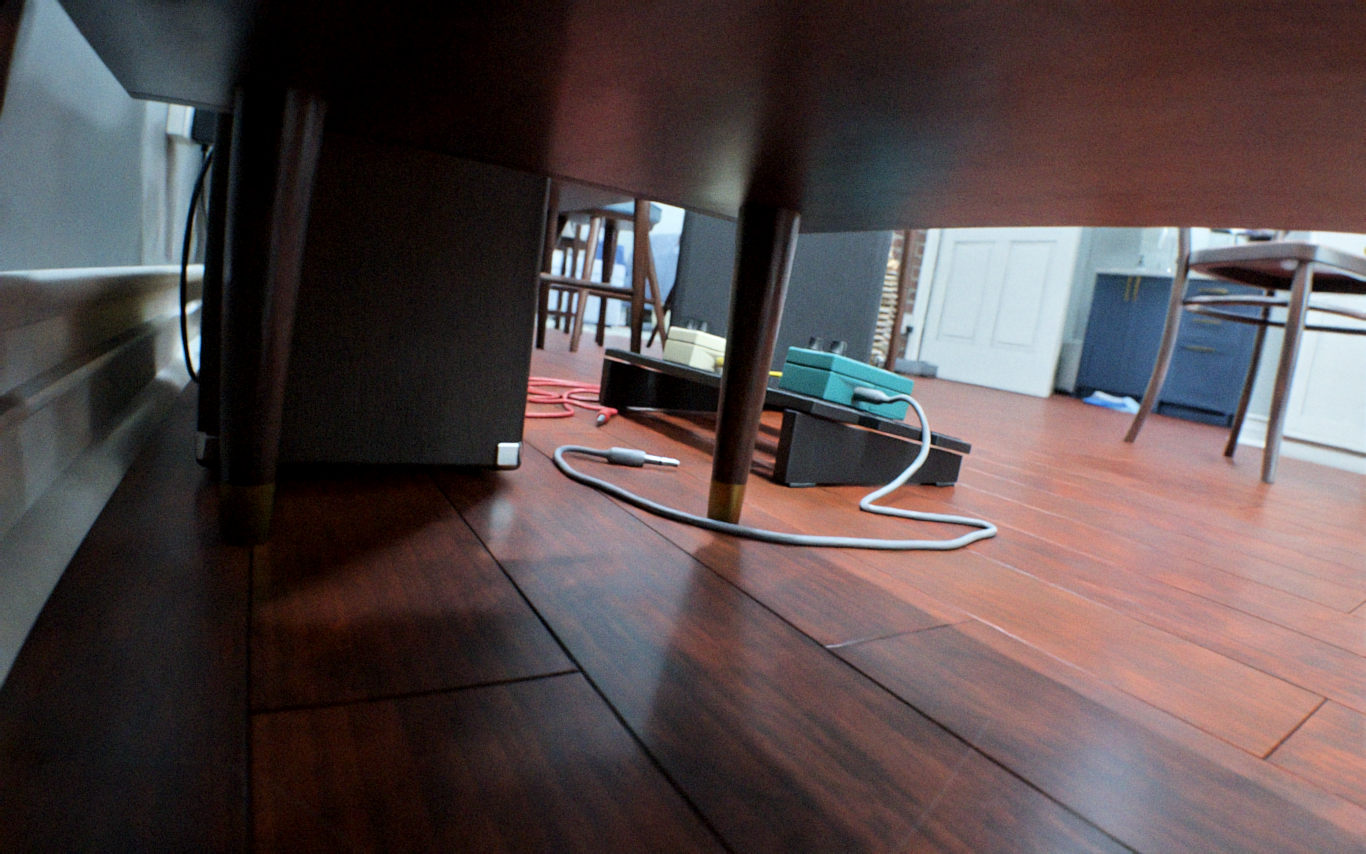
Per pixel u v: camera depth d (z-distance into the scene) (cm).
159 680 19.7
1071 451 122.9
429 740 19.6
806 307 110.8
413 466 45.0
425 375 44.0
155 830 14.1
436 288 43.2
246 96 25.7
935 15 13.7
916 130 21.7
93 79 34.6
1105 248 505.5
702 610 31.7
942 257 424.3
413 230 41.7
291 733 18.7
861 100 19.8
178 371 64.9
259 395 29.1
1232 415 386.9
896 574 40.8
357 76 23.6
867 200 33.7
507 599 29.9
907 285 230.6
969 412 180.2
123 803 14.6
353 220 39.9
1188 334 405.5
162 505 33.8
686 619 30.5
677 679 25.3
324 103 27.5
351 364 41.6
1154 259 473.3
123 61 22.8
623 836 17.1
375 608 27.1
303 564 30.0
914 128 21.5
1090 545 54.5
